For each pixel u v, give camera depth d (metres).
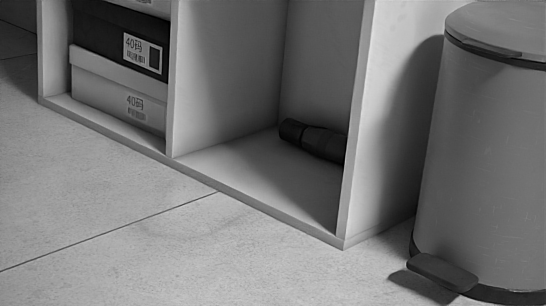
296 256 1.321
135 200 1.447
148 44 1.605
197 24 1.509
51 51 1.775
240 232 1.375
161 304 1.174
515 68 1.122
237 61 1.613
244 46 1.614
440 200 1.249
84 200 1.433
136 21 1.608
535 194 1.175
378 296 1.236
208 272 1.258
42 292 1.177
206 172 1.526
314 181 1.528
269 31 1.651
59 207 1.403
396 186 1.402
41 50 1.762
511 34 1.126
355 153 1.286
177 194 1.480
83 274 1.227
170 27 1.545
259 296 1.211
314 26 1.638
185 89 1.538
